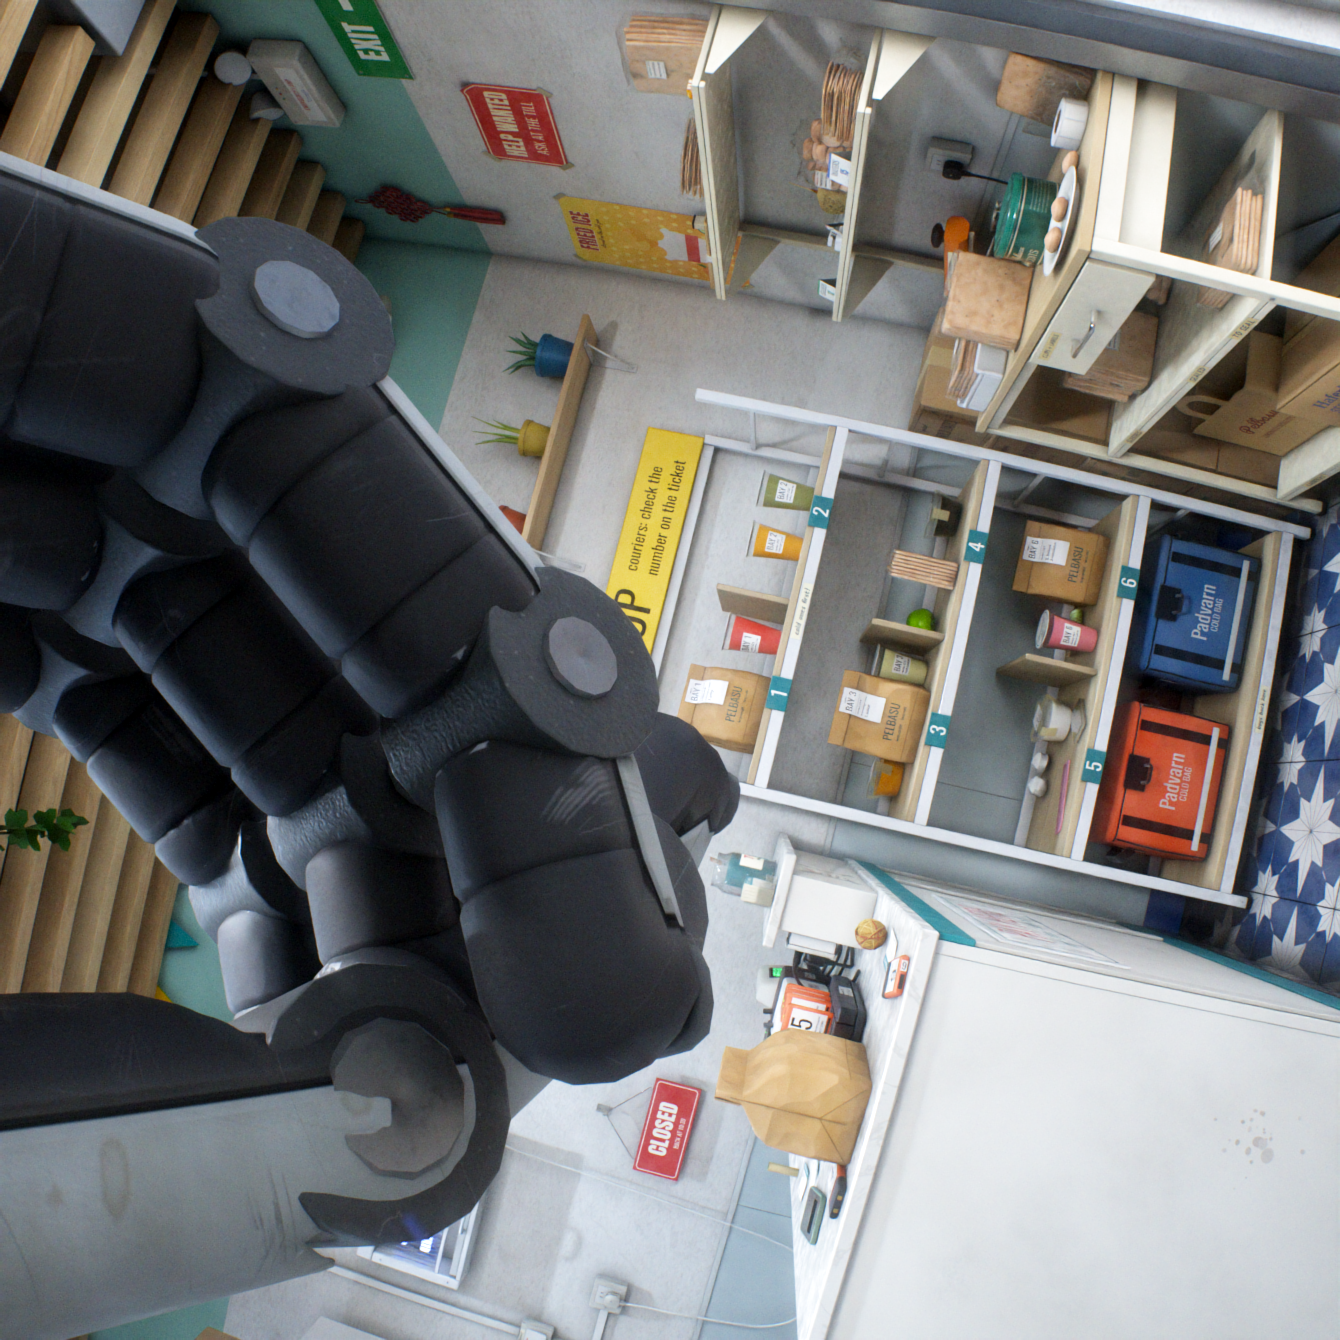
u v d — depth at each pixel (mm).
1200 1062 1219
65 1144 55
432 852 88
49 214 59
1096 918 2422
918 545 2658
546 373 2735
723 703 2424
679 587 2688
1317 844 1889
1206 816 2197
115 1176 56
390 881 85
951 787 2575
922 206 2138
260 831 102
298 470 70
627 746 76
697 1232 2509
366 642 73
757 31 1709
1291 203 1735
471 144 2316
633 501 2718
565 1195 2559
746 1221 2496
